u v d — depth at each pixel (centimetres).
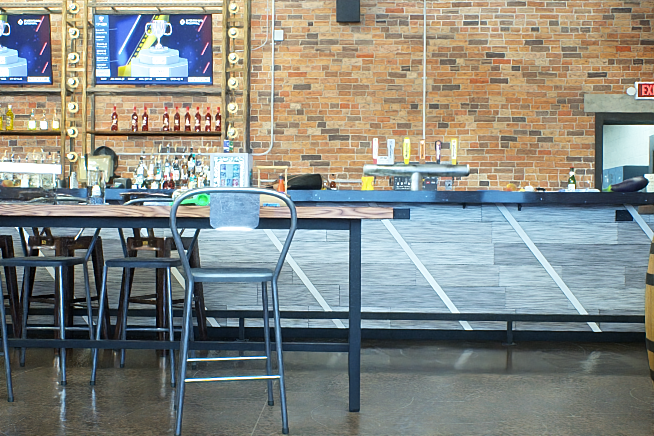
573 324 493.9
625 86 794.2
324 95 805.0
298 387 348.9
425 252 497.8
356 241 305.1
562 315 475.9
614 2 795.6
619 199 470.1
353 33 804.7
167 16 770.9
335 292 499.5
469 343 482.2
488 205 496.8
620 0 795.4
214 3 777.3
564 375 382.0
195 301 459.9
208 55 774.3
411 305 497.7
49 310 487.1
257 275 274.3
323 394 335.0
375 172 548.0
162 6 779.6
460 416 298.6
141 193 427.0
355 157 803.0
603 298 493.4
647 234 492.3
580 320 475.4
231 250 502.2
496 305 495.8
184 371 265.7
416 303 497.6
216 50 809.5
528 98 797.5
